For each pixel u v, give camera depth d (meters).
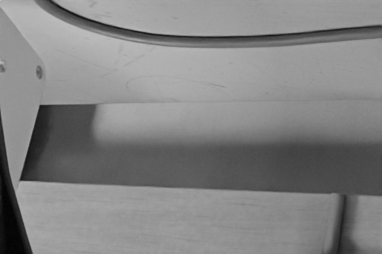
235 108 0.704
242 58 0.554
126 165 0.749
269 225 0.576
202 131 0.716
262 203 0.584
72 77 0.655
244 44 0.518
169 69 0.599
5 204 0.340
